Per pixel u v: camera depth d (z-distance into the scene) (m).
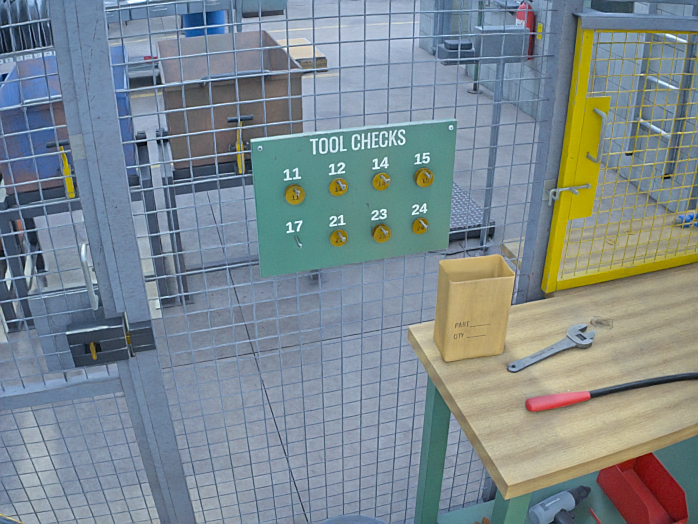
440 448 1.687
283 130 3.084
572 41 1.375
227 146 3.043
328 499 2.302
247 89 2.937
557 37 1.377
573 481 1.971
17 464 2.383
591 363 1.444
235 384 2.816
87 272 1.276
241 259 3.324
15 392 1.427
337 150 1.330
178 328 3.145
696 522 1.798
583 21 1.314
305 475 2.396
